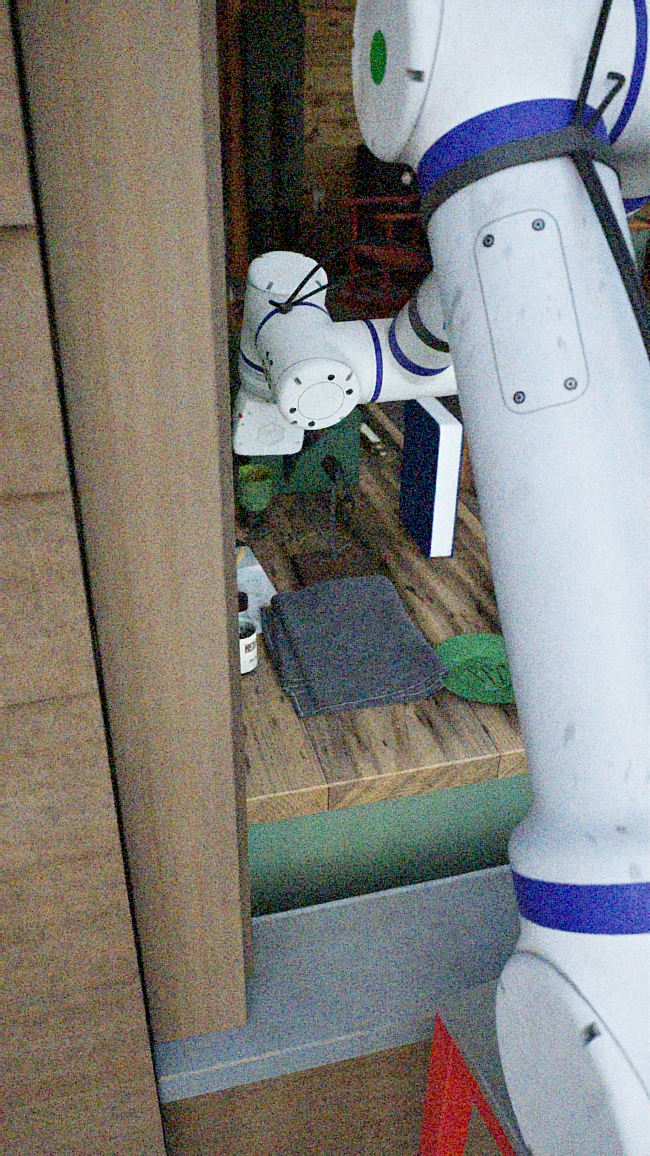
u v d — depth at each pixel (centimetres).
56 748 61.7
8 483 51.2
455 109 54.1
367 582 132.8
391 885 116.7
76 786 63.4
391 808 109.6
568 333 51.3
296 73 590.2
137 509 59.8
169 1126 95.6
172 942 81.1
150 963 81.8
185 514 60.9
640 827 48.3
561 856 49.6
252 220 633.0
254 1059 87.1
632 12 54.9
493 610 134.0
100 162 49.2
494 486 54.0
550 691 51.7
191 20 47.0
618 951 47.5
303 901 113.9
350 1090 100.7
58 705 60.4
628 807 49.2
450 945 97.9
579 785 50.7
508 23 53.0
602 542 50.3
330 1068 96.4
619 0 54.7
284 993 92.9
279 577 141.1
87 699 60.8
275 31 572.6
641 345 52.7
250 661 118.9
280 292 114.6
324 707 113.9
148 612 63.9
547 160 52.3
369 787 105.5
